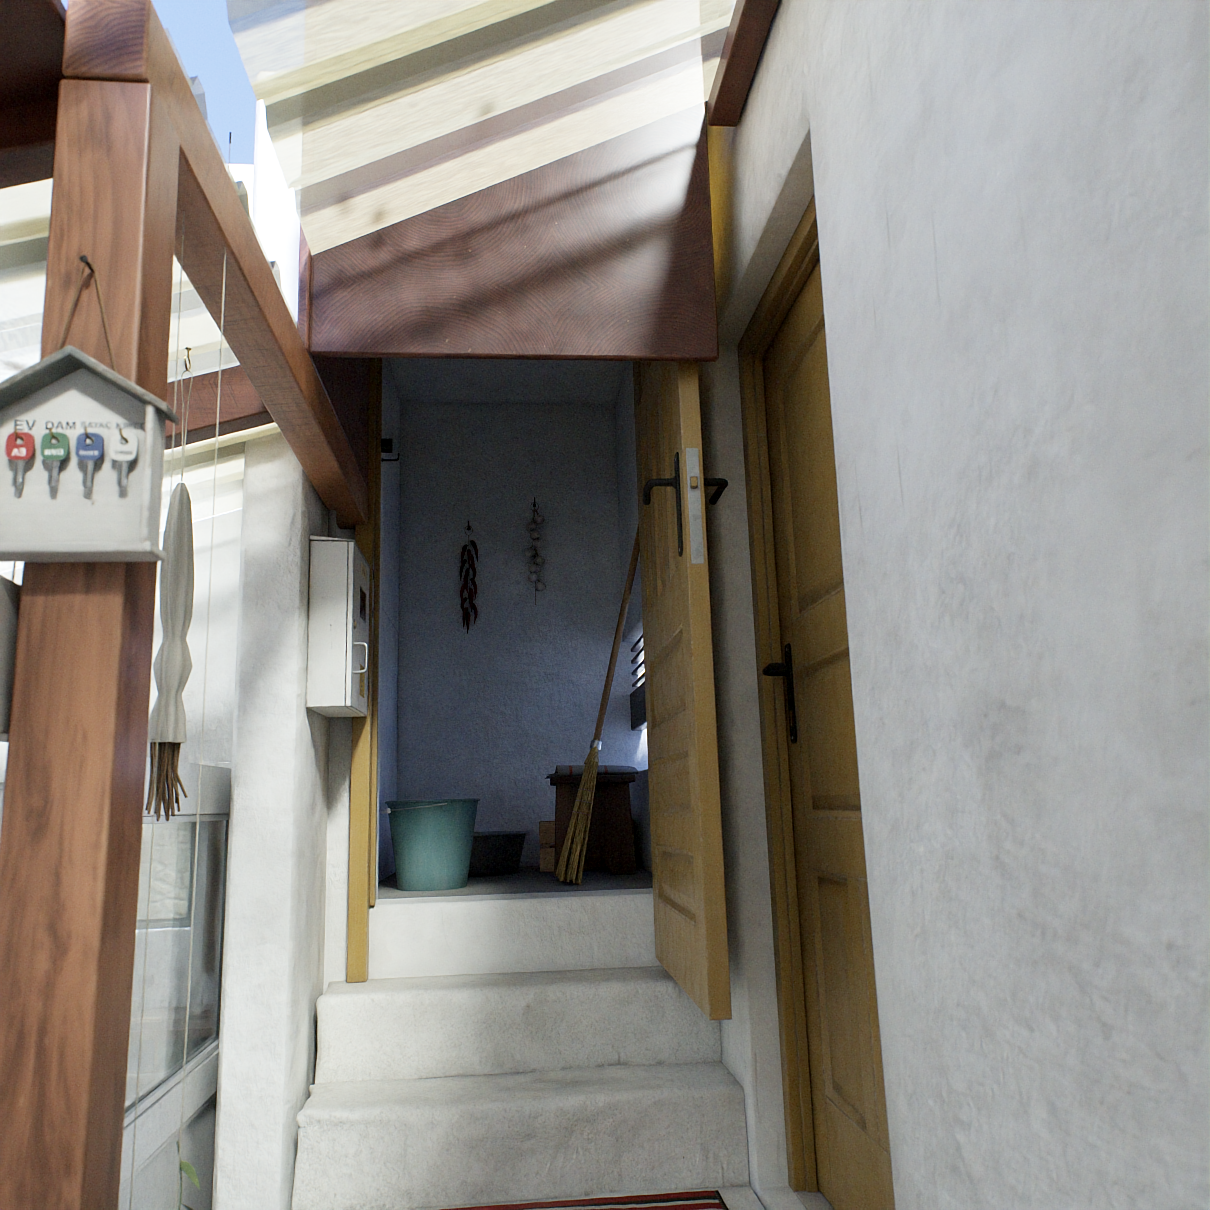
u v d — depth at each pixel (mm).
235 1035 2064
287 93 1533
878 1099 1663
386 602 3620
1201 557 702
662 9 1721
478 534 4132
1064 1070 883
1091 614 833
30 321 1601
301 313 1852
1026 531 935
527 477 4199
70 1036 849
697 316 1946
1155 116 749
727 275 2153
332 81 1553
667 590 2176
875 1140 1672
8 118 1115
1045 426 901
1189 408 713
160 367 1033
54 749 892
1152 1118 765
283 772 2173
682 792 2037
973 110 1033
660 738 2323
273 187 2434
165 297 1052
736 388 2358
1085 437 839
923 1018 1181
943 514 1110
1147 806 764
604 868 3567
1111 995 813
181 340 1787
